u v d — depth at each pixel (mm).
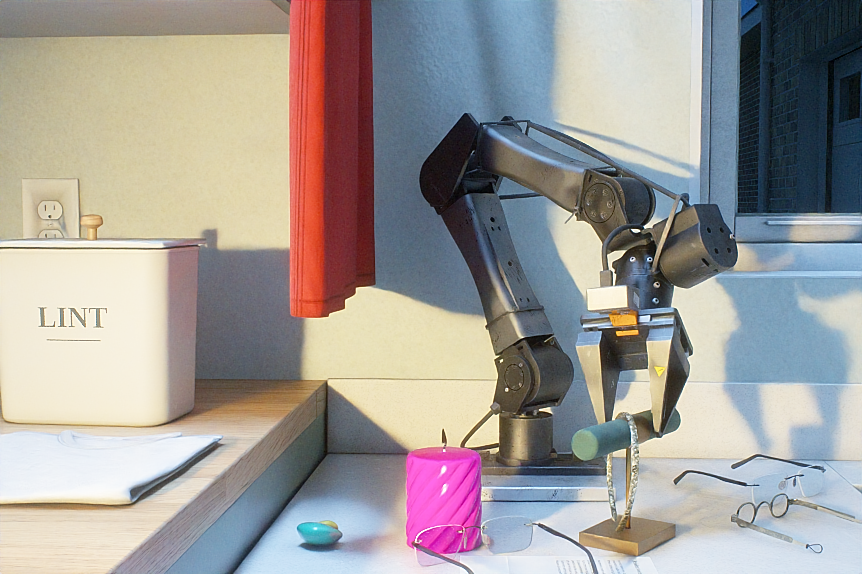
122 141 1565
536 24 1513
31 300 1229
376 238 1549
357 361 1563
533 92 1520
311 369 1568
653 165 1515
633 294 1134
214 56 1548
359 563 1077
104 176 1571
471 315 1547
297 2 1064
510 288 1373
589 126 1517
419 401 1544
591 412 1528
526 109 1522
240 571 1054
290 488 1329
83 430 1212
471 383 1537
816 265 1612
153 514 881
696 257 1171
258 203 1557
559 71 1515
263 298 1566
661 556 1098
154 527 845
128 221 1573
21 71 1569
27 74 1568
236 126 1552
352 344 1562
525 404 1380
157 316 1218
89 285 1218
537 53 1516
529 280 1538
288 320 1566
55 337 1229
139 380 1221
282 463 1285
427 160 1438
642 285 1206
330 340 1563
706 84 1606
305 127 1059
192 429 1217
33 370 1237
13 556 775
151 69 1555
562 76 1515
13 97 1572
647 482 1392
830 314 1512
